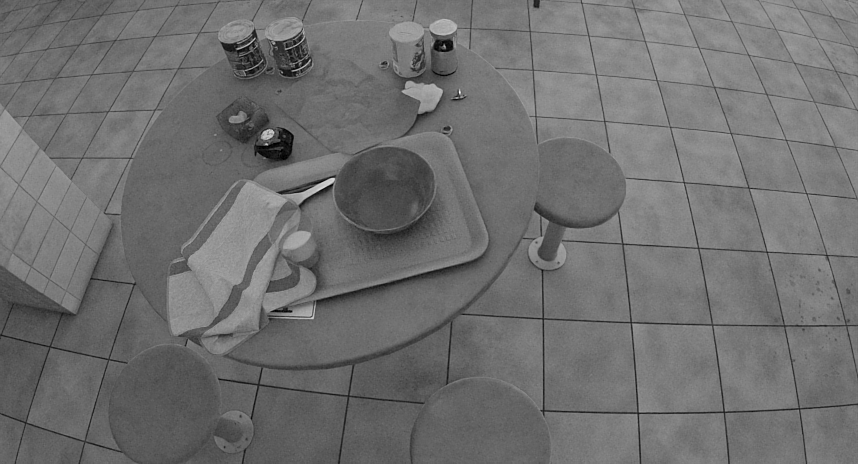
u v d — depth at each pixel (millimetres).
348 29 1187
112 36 2528
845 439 1256
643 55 2210
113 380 1479
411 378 1471
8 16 2882
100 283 1675
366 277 820
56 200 1487
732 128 1956
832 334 1450
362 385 1464
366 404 1433
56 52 2513
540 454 936
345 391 1456
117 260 1726
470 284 813
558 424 1378
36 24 2739
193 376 1043
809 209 1724
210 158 983
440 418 985
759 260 1620
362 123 1010
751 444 1293
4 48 2636
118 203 1869
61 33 2624
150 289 828
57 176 1483
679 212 1741
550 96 2071
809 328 1470
